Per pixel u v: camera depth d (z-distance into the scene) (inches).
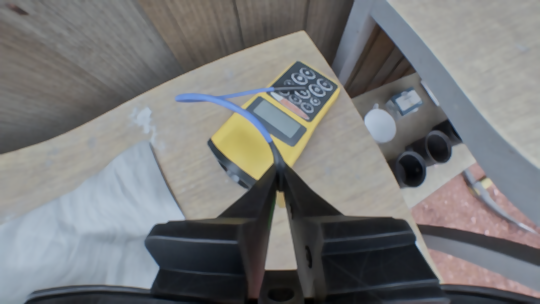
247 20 9.66
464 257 8.73
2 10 5.58
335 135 8.59
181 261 2.02
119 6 6.41
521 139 5.68
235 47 11.32
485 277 34.97
